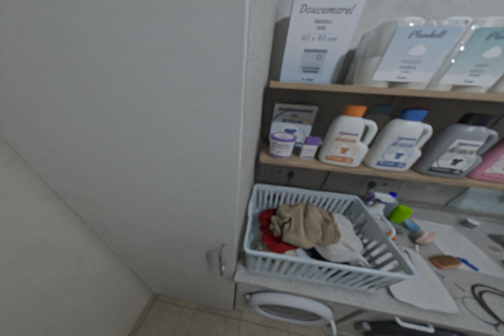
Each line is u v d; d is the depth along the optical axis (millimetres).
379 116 659
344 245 599
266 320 1045
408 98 695
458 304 559
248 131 333
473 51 465
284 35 639
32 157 387
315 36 554
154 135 283
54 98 272
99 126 292
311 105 672
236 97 220
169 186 363
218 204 372
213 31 181
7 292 413
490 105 662
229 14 170
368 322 790
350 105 538
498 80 539
